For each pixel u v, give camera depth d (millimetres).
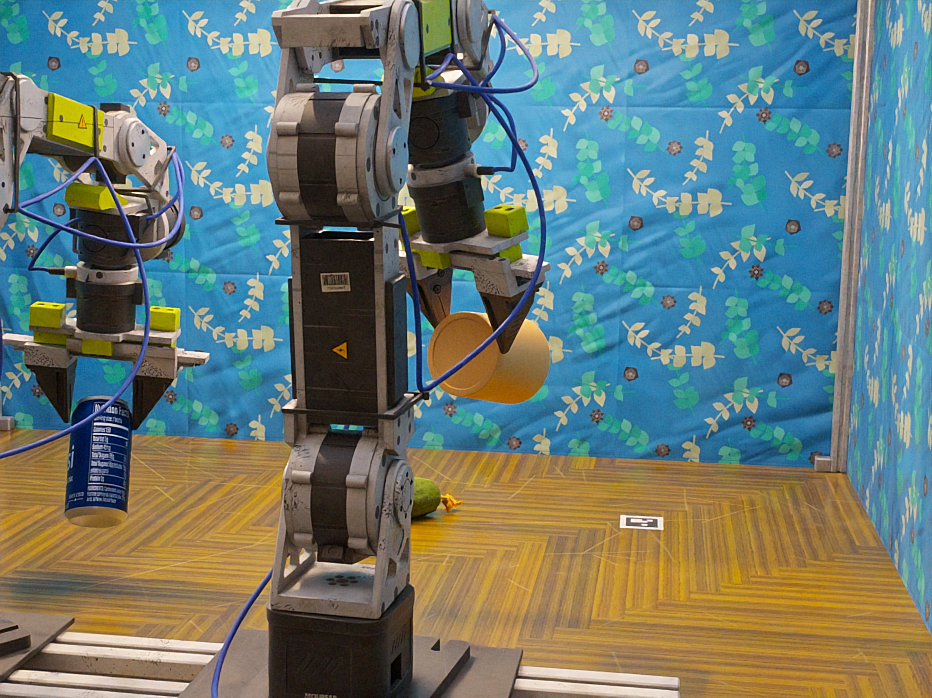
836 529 1480
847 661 1104
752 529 1475
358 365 865
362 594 868
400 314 870
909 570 1275
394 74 822
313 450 871
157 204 1299
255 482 1646
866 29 1645
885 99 1529
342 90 1775
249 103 1798
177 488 1613
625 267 1754
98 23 1813
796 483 1677
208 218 1833
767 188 1709
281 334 1843
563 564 1345
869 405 1560
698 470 1736
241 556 1356
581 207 1750
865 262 1635
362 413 862
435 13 919
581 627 1172
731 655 1113
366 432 880
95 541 1399
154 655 994
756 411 1757
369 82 884
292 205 822
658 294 1753
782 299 1729
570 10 1712
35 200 1076
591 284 1765
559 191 1751
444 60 949
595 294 1766
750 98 1695
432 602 1230
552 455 1808
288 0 1767
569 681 964
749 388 1754
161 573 1301
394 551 877
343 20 792
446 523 1482
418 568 1326
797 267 1719
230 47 1789
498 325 1085
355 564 928
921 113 1304
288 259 1824
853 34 1663
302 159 803
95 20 1813
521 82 1736
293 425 877
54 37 1826
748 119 1699
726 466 1760
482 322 1107
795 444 1756
